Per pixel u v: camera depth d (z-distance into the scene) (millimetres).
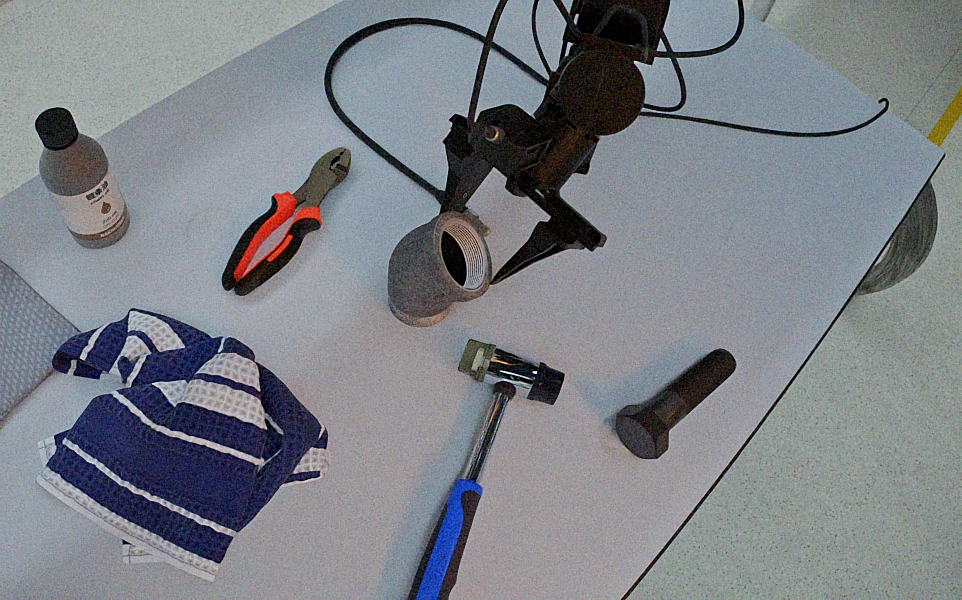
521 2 952
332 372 657
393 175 777
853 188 862
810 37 2299
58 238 688
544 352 694
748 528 1438
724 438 673
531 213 774
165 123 776
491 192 782
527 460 639
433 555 562
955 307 1804
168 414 578
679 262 768
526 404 666
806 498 1486
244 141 776
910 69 2305
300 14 2025
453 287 608
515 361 647
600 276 746
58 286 662
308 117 803
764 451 1529
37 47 1853
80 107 1764
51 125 568
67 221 649
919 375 1680
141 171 740
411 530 596
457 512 580
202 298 676
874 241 823
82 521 561
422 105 833
